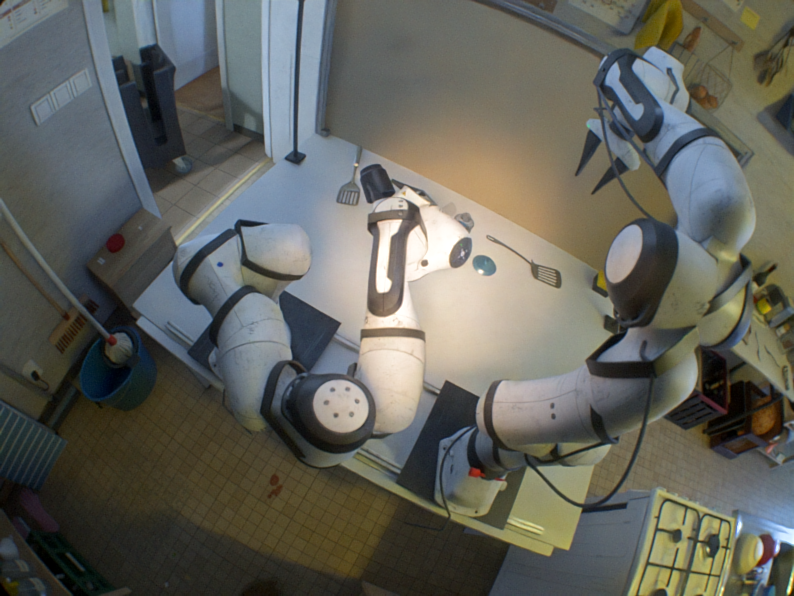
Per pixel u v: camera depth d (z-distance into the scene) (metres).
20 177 0.752
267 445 1.462
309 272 1.064
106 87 0.920
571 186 1.121
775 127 0.904
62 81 0.733
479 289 1.150
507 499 0.803
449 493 0.754
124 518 1.120
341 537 1.319
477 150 1.193
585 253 1.287
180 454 1.346
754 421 1.587
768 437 1.484
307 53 1.589
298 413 0.425
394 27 0.968
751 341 1.347
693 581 0.651
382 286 0.599
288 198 1.197
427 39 0.961
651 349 0.334
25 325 0.984
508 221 1.343
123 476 1.217
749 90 0.887
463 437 0.785
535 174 1.157
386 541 1.342
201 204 2.053
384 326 0.584
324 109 1.319
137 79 2.418
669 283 0.306
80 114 0.883
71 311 1.214
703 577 0.656
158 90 1.567
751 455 1.839
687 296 0.307
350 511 1.386
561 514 0.821
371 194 0.919
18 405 1.007
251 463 1.405
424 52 1.000
